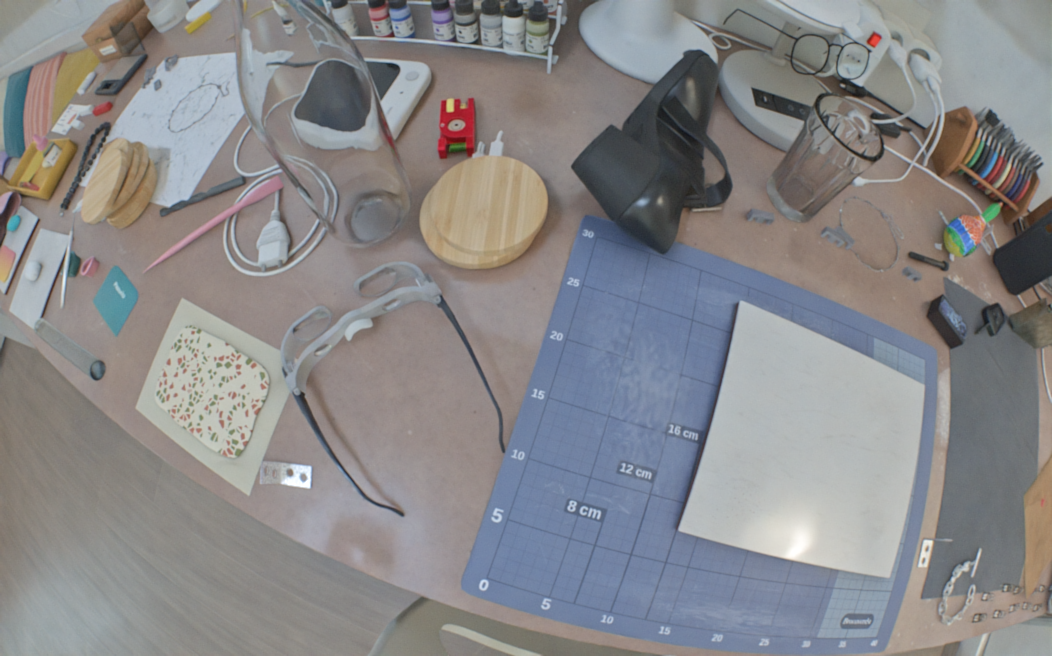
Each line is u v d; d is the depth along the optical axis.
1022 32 0.198
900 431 0.307
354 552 0.303
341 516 0.312
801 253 0.379
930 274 0.371
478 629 0.453
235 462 0.324
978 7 0.230
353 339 0.359
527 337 0.357
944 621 0.236
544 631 0.282
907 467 0.295
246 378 0.346
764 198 0.399
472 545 0.305
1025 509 0.260
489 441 0.331
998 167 0.347
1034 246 0.290
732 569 0.288
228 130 0.448
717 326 0.353
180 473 1.008
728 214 0.392
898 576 0.267
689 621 0.276
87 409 1.061
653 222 0.333
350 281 0.376
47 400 1.067
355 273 0.378
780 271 0.373
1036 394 0.309
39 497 0.935
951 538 0.272
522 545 0.302
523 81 0.451
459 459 0.327
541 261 0.378
